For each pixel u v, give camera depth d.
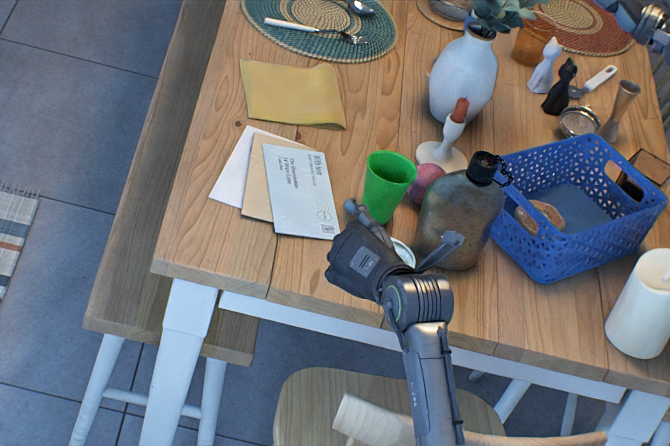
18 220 3.094
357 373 2.363
